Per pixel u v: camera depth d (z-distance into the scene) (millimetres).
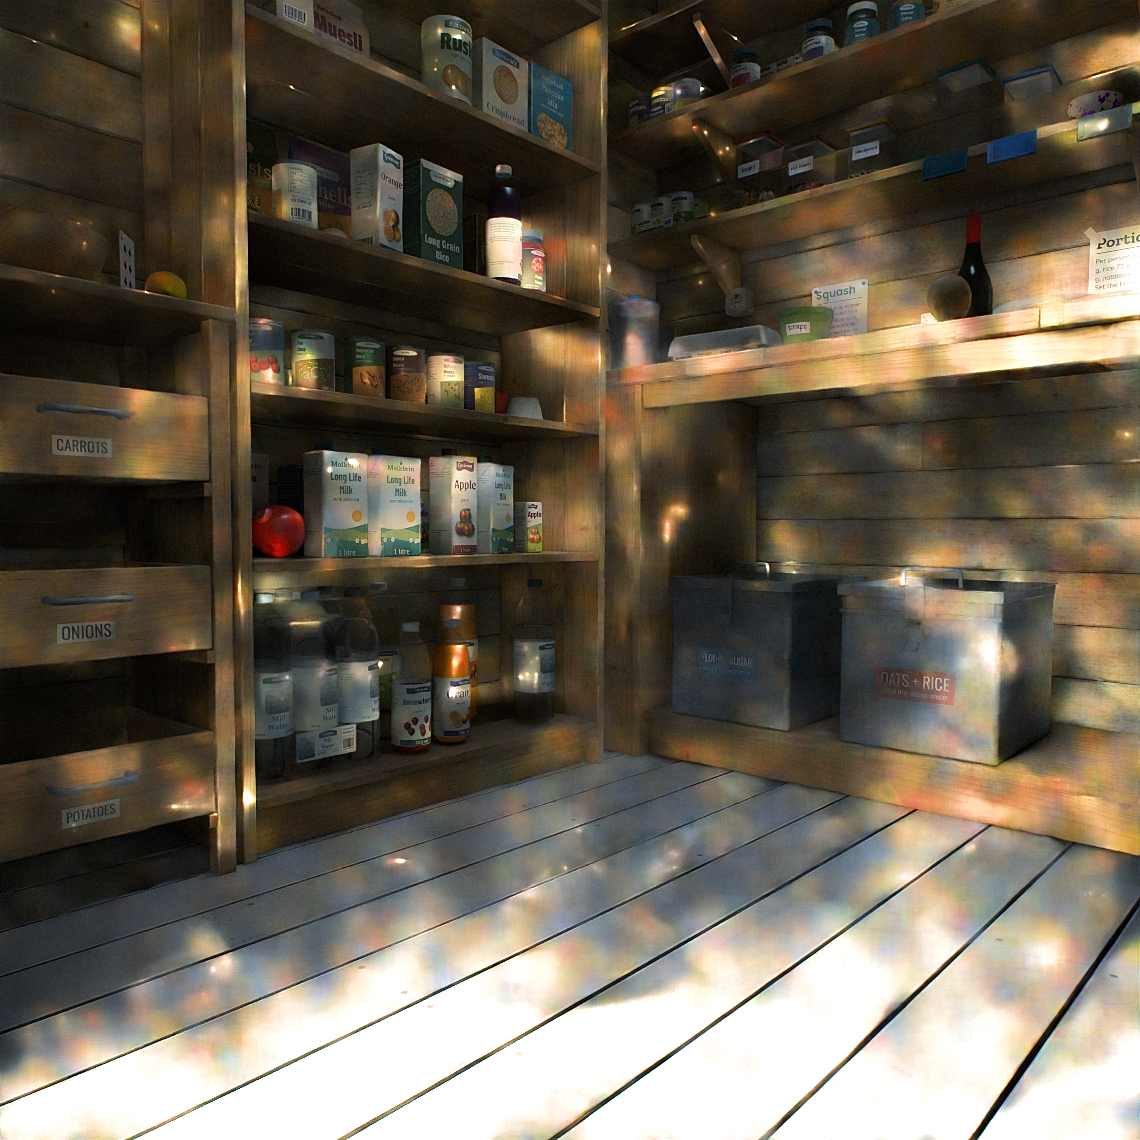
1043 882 1388
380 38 1952
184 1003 1024
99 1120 821
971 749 1660
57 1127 812
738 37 2431
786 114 2307
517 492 2219
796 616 1917
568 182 2061
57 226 1223
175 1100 851
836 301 2318
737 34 2416
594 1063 913
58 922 1232
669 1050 936
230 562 1389
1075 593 1980
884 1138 802
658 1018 997
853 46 2009
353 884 1368
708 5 2283
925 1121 825
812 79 2128
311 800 1563
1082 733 1912
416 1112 835
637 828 1631
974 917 1261
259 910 1273
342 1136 803
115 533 1560
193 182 1472
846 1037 961
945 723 1689
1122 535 1916
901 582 1805
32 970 1098
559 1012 1010
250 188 1616
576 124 2051
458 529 1800
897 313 2218
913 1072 900
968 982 1079
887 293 2233
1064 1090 872
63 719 1492
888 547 2254
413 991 1053
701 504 2294
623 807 1752
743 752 2001
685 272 2625
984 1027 982
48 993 1044
